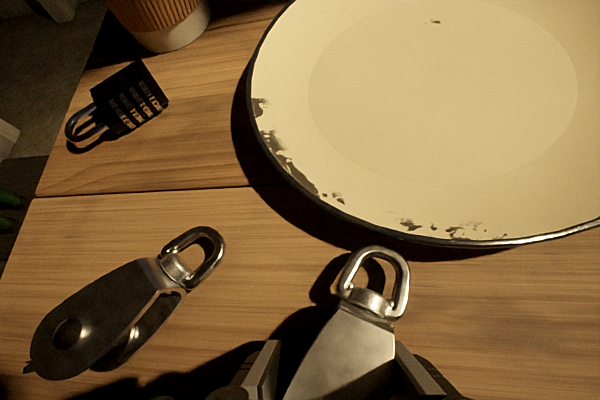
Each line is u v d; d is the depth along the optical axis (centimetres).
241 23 18.6
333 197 11.0
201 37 18.7
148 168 15.4
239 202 13.5
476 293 10.2
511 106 12.1
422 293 10.5
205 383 10.9
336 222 12.2
